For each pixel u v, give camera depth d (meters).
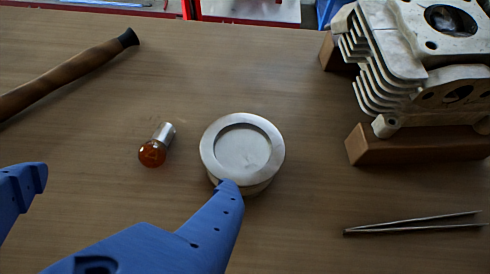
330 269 0.184
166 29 0.287
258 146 0.192
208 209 0.076
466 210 0.208
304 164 0.220
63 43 0.271
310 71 0.268
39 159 0.213
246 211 0.201
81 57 0.239
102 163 0.213
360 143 0.203
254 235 0.193
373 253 0.190
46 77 0.229
